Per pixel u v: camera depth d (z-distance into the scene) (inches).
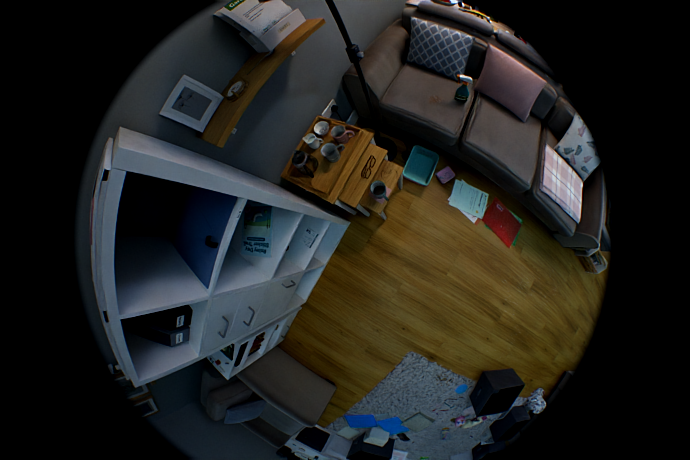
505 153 31.95
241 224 36.32
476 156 36.94
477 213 49.59
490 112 32.16
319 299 62.80
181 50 9.56
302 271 46.77
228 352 35.45
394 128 56.60
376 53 34.09
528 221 44.09
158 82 10.41
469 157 40.08
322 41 27.21
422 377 52.45
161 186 20.44
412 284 55.07
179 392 39.00
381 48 33.68
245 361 42.95
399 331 55.69
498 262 47.54
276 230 33.94
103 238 6.09
